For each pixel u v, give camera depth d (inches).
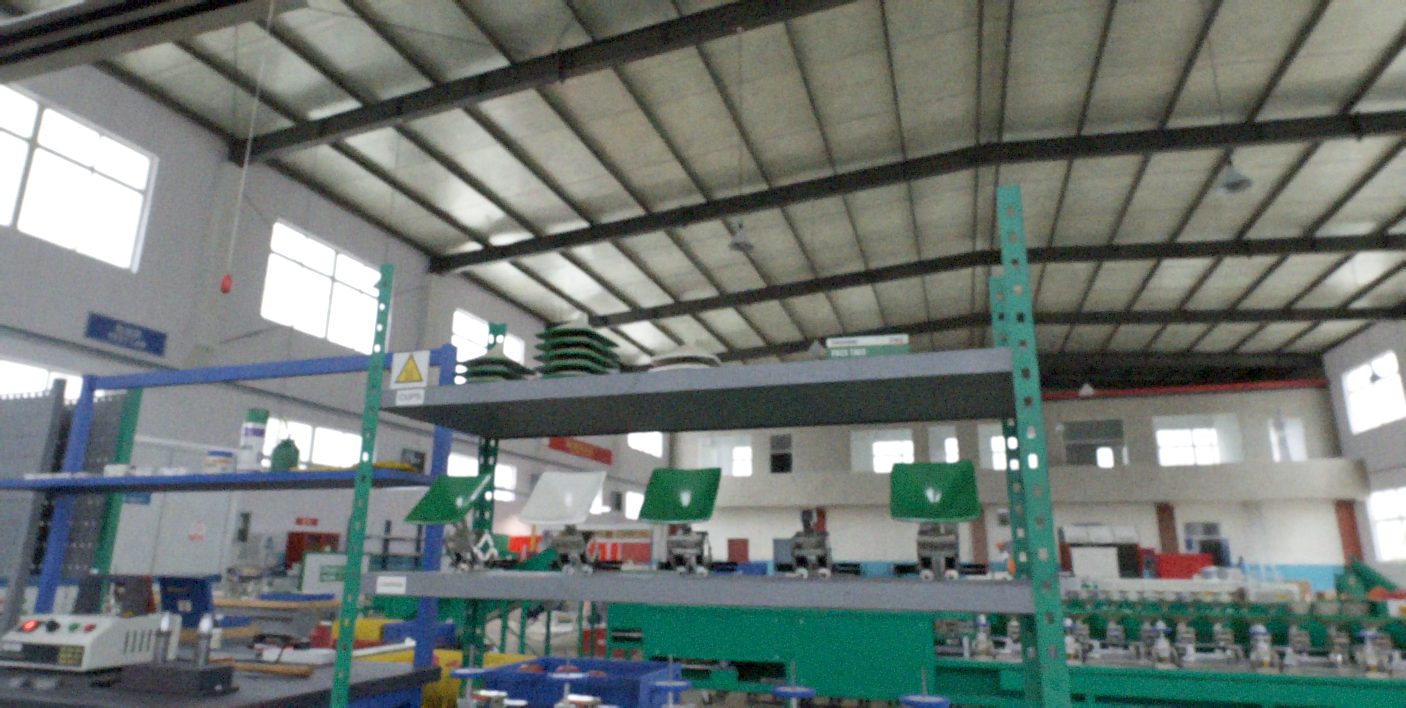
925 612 172.11
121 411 115.38
